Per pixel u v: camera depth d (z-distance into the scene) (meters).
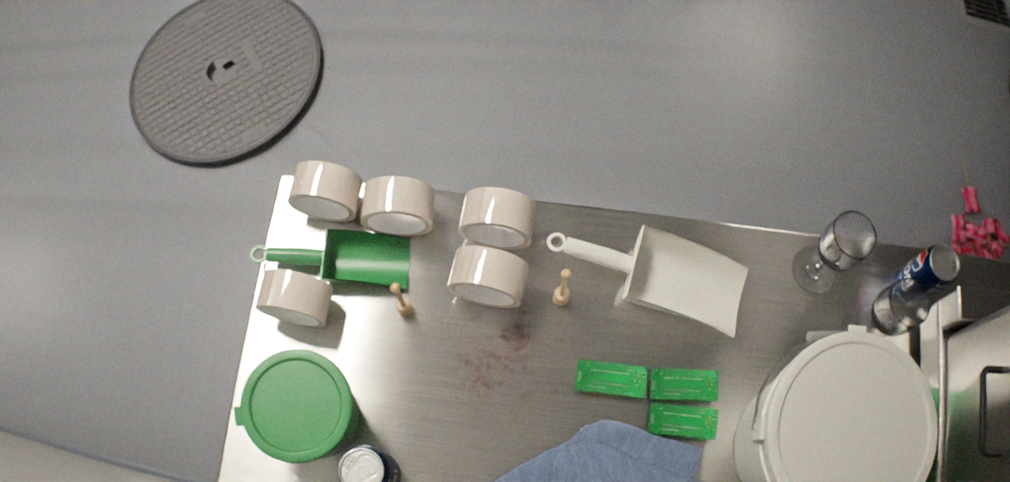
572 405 0.934
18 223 2.074
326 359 0.857
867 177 1.901
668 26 2.114
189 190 2.055
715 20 2.111
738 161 1.949
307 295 0.924
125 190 2.075
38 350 1.927
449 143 2.035
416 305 0.996
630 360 0.947
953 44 2.031
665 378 0.920
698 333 0.951
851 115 1.970
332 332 0.993
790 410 0.723
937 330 0.848
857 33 2.066
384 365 0.972
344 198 0.974
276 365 0.862
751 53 2.063
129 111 2.169
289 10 2.191
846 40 2.059
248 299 1.930
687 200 1.923
